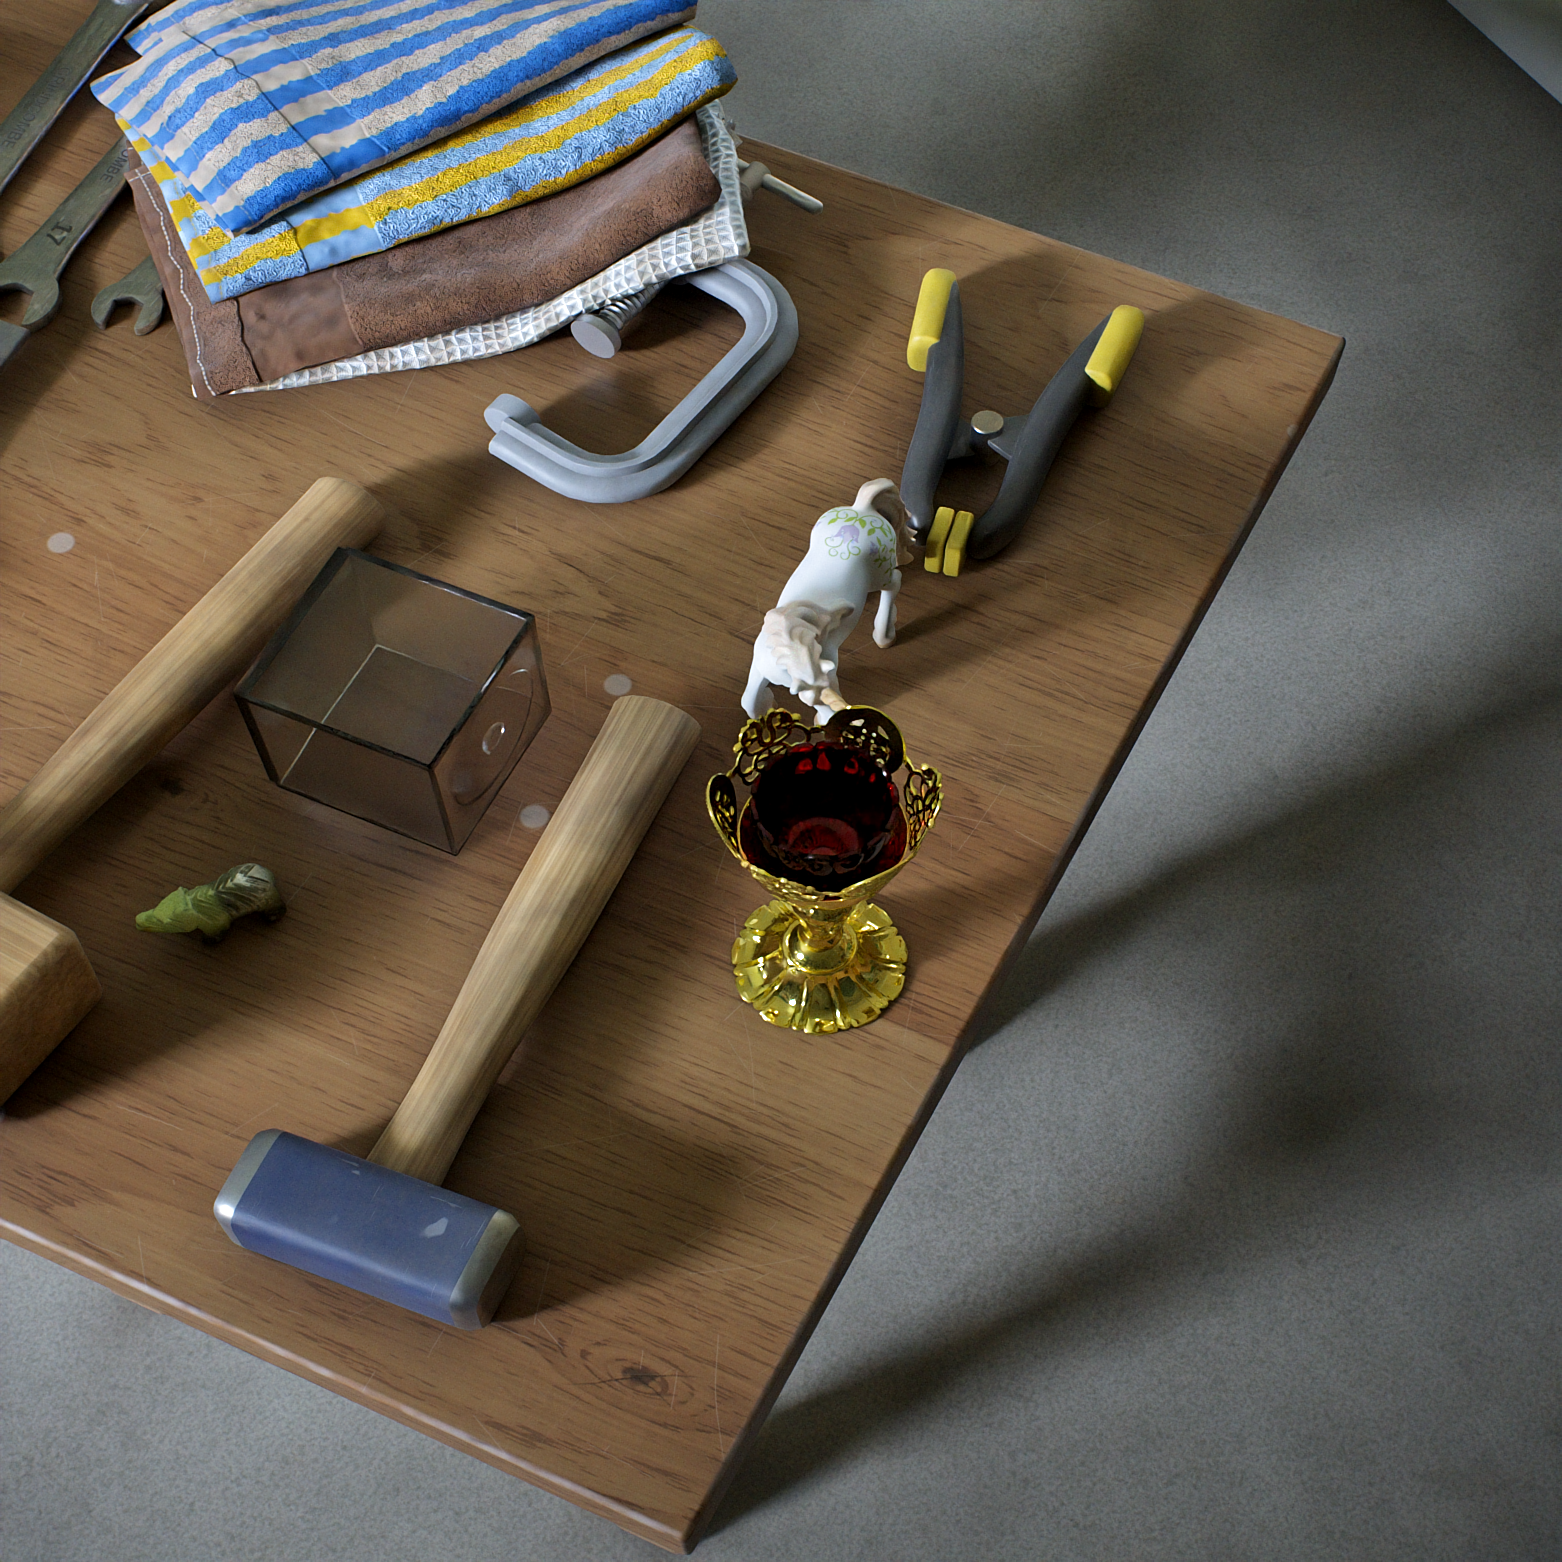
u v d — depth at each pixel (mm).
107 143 1125
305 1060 904
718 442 1043
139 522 1022
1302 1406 1574
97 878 941
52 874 942
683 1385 846
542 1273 865
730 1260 867
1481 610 1871
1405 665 1847
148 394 1055
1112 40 2163
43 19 1163
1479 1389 1579
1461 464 1938
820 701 881
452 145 1070
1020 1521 1538
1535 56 2123
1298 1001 1712
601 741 944
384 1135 864
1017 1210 1637
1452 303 2018
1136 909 1747
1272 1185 1646
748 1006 915
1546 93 2132
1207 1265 1619
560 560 1013
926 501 999
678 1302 860
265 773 964
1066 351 1067
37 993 867
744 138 1127
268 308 1047
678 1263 867
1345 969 1724
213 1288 862
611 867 918
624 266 1042
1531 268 2036
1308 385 1058
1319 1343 1594
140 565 1011
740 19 2174
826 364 1063
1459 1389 1579
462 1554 1528
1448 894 1753
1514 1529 1536
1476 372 1983
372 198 1056
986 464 1034
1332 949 1731
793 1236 872
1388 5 2184
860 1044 908
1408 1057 1691
